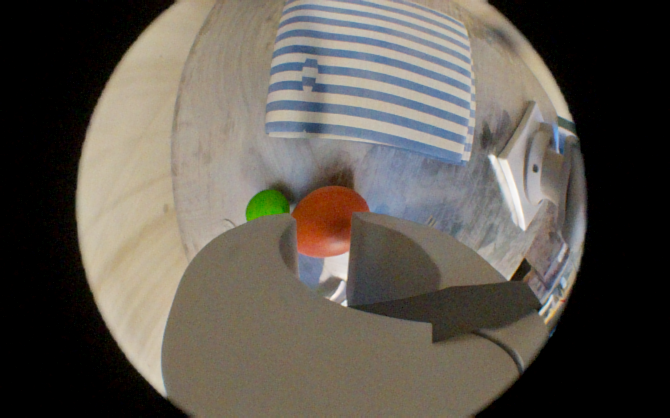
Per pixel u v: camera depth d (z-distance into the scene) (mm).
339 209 127
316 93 133
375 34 107
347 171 167
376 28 104
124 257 98
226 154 168
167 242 194
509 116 118
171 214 199
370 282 73
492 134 133
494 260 196
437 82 119
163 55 76
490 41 77
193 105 146
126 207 106
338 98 135
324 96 135
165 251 189
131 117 80
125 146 86
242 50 122
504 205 162
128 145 91
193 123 155
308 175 171
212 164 174
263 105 147
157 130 133
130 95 61
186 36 88
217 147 166
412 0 80
